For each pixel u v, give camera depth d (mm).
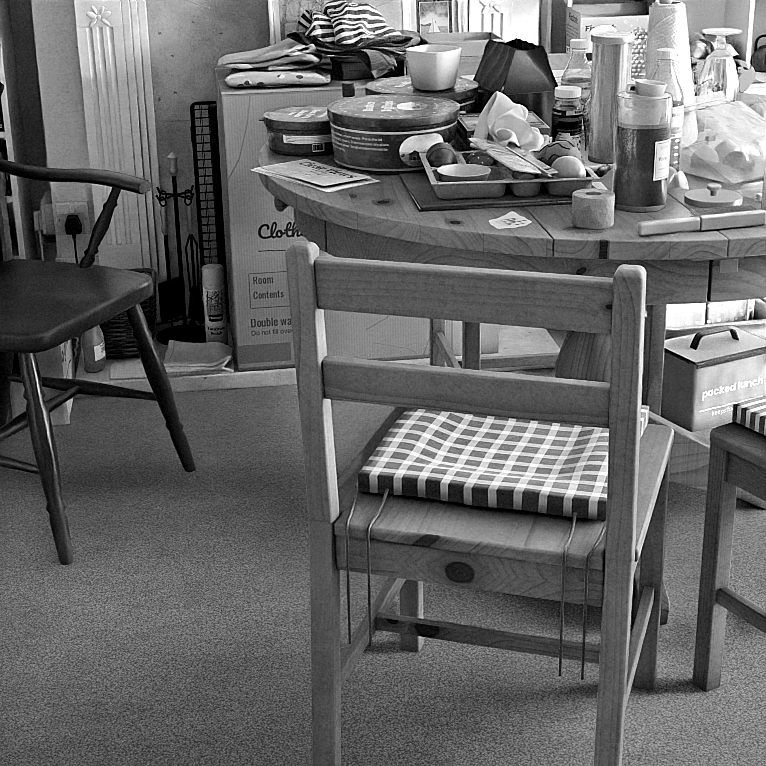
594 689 2271
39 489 2997
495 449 2021
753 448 2053
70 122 3716
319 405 1775
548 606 2513
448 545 1815
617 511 1715
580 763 2093
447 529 1834
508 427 2093
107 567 2675
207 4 3635
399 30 3495
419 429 2059
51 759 2124
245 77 3270
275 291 3451
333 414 3352
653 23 2464
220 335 3648
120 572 2656
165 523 2840
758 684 2276
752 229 2011
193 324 3704
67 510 2902
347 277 1687
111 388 3040
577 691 2266
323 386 1770
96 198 3724
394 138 2328
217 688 2292
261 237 3396
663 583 2447
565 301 1615
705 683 2253
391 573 1866
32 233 4037
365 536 1848
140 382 3477
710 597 2197
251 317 3465
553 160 2225
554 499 1846
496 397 1702
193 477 3039
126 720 2214
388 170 2353
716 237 1976
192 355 3571
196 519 2854
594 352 2634
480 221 2077
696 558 2668
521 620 2471
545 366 3606
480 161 2252
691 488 2947
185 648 2405
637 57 3827
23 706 2254
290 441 3209
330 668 1925
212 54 3683
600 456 1960
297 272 1694
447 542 1813
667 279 2048
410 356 3570
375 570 1872
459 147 2516
